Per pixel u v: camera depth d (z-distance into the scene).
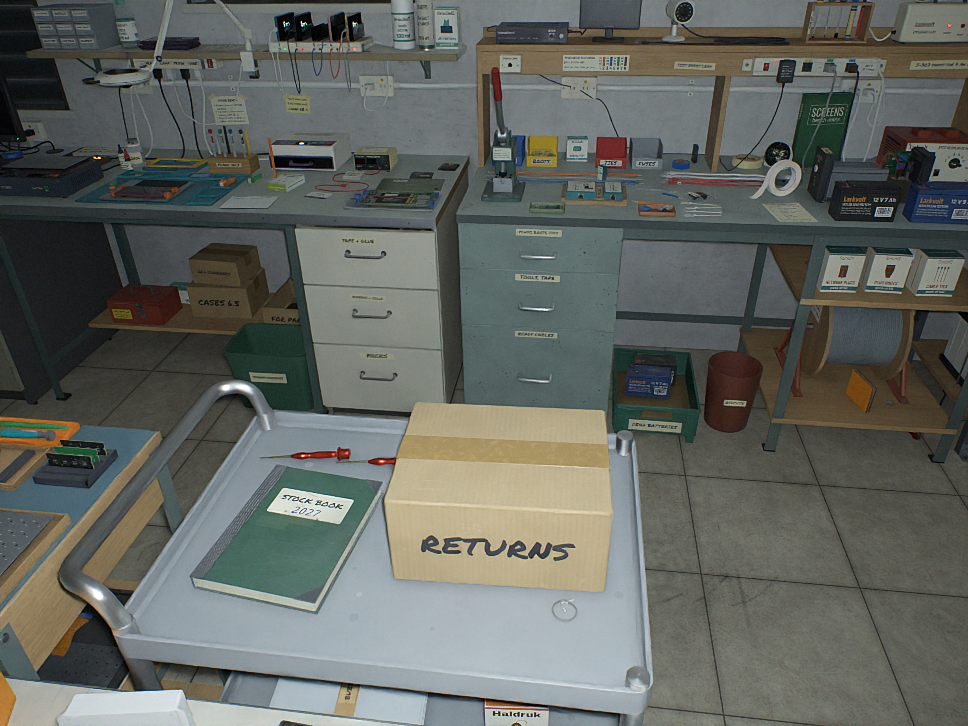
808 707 1.575
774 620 1.772
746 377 2.441
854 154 2.435
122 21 2.399
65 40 2.423
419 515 0.823
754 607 1.806
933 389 2.625
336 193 2.256
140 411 2.577
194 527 0.964
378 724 0.767
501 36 2.191
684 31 2.267
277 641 0.811
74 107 2.708
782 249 2.350
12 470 1.042
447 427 0.933
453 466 0.866
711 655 1.690
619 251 2.025
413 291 2.191
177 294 2.839
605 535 0.812
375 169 2.440
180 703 0.675
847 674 1.643
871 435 2.398
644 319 2.813
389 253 2.135
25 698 0.799
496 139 2.057
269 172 2.459
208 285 2.757
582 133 2.515
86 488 1.022
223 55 2.342
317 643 0.808
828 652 1.692
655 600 1.829
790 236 1.960
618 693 0.731
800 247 2.363
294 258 2.210
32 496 1.009
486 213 2.024
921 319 2.621
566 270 2.077
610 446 1.100
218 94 2.611
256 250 2.827
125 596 1.290
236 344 2.548
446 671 0.750
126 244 2.966
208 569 0.873
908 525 2.041
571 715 1.069
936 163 2.154
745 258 2.675
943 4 2.040
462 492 0.826
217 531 0.960
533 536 0.823
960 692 1.601
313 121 2.617
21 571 0.878
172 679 1.656
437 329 2.251
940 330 2.723
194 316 2.816
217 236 2.915
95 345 2.927
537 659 0.786
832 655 1.685
